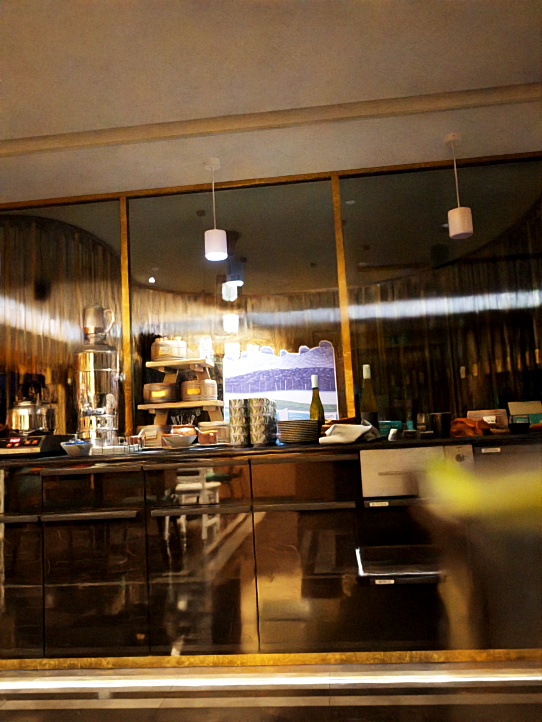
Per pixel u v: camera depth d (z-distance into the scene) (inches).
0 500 101.03
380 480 94.99
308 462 96.45
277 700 83.20
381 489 94.82
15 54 89.47
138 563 97.50
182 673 94.51
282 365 130.20
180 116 109.44
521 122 116.38
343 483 95.53
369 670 91.62
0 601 99.17
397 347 237.75
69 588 98.22
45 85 97.64
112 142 115.71
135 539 97.98
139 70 95.05
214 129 113.92
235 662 96.17
